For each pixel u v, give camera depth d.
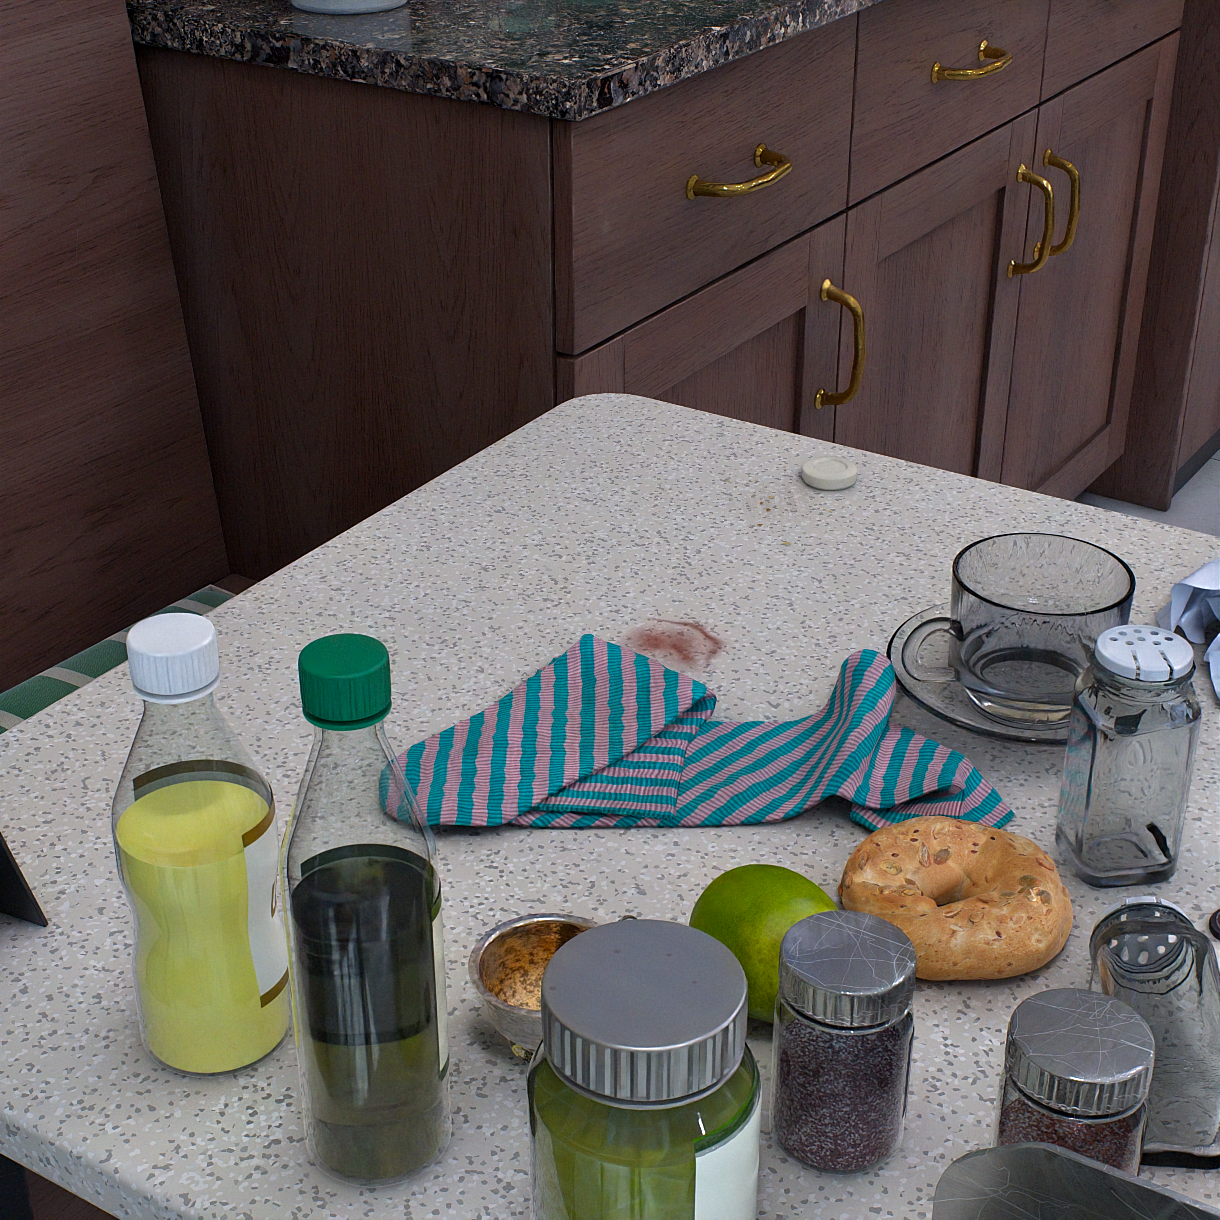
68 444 1.614
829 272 1.876
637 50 1.503
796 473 1.209
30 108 1.524
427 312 1.607
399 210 1.579
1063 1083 0.624
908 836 0.826
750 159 1.691
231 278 1.717
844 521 1.151
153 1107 0.728
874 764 0.910
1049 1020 0.646
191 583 1.759
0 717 1.485
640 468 1.215
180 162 1.694
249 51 1.584
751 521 1.151
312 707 0.614
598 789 0.898
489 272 1.554
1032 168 2.240
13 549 1.587
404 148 1.551
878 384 2.060
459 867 0.857
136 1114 0.725
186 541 1.744
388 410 1.676
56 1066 0.748
